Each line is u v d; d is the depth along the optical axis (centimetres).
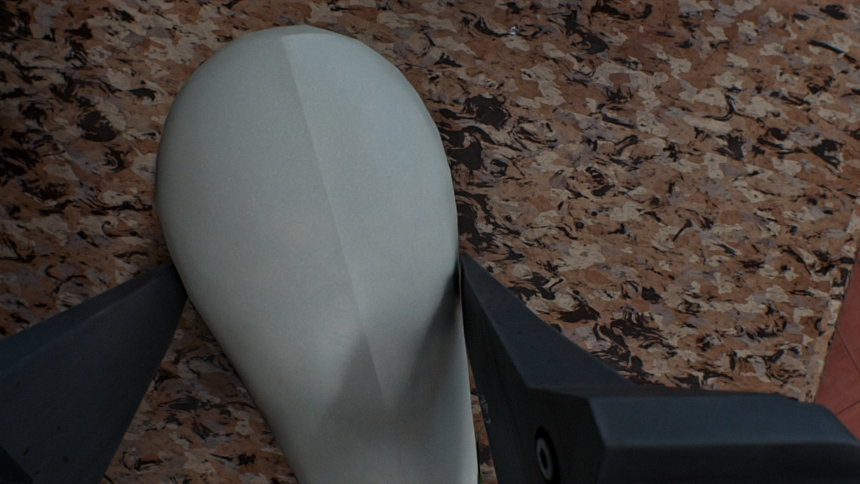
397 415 10.9
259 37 10.4
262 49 10.1
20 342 8.7
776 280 17.6
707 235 17.4
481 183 17.0
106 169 16.4
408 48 16.8
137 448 16.7
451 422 12.0
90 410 9.6
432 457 11.6
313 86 9.8
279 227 9.3
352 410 10.6
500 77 16.9
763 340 17.6
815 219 17.6
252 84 9.7
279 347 10.2
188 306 16.6
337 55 10.4
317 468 11.4
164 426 16.7
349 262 9.7
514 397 8.0
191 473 16.8
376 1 16.7
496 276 17.1
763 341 17.6
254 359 10.6
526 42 16.9
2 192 16.3
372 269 9.9
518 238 17.1
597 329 17.3
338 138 9.6
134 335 10.7
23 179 16.3
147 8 16.3
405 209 10.3
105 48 16.3
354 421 10.7
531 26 16.9
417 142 10.8
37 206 16.3
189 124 9.9
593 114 17.1
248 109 9.5
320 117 9.6
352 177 9.6
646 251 17.3
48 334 8.9
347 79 10.2
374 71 10.8
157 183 10.9
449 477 12.1
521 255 17.1
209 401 16.7
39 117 16.3
